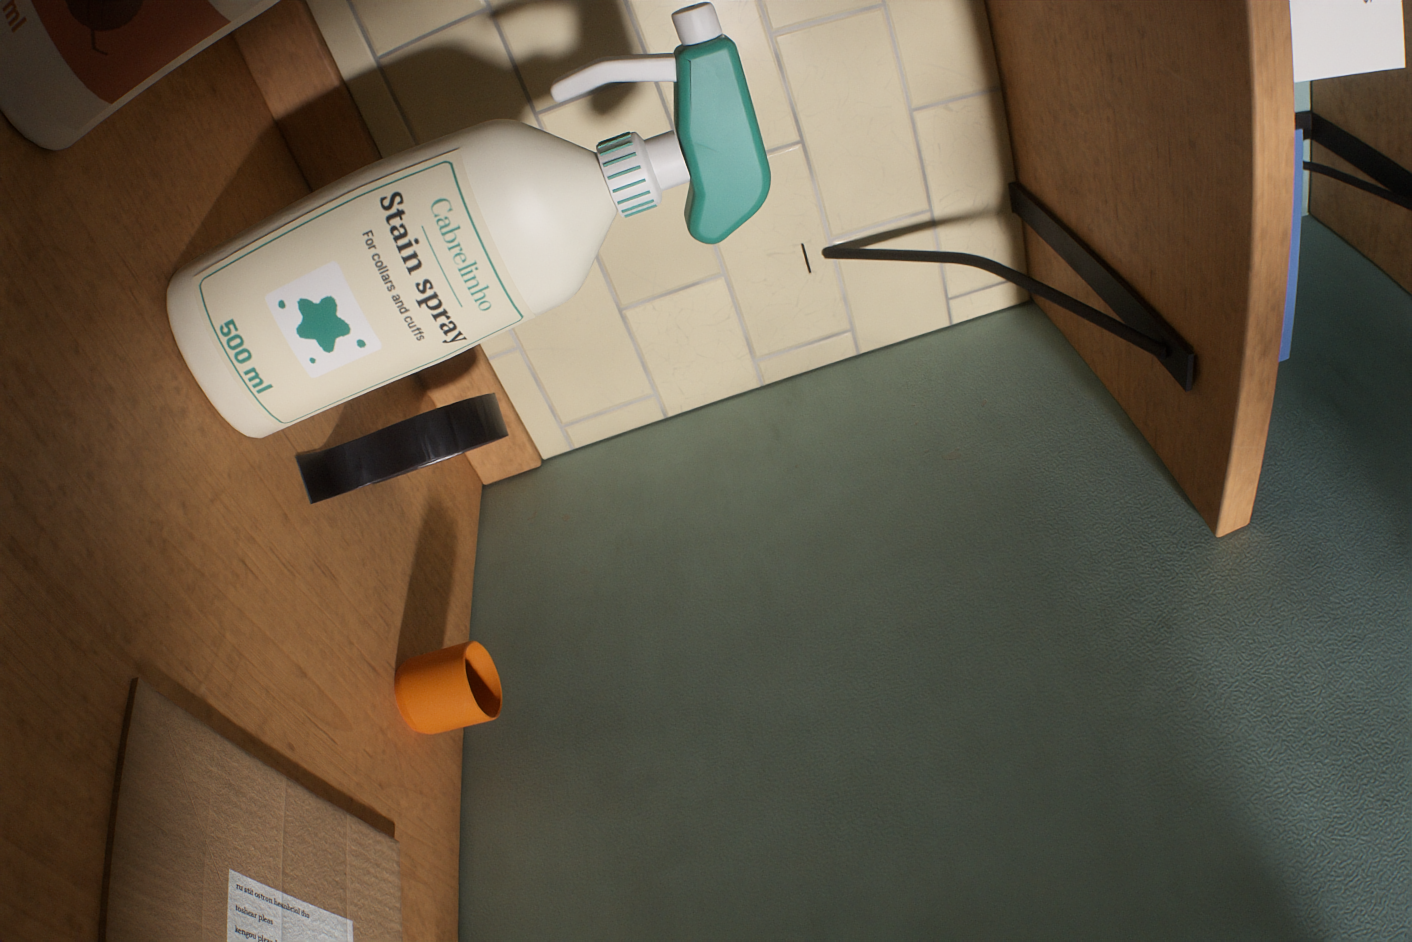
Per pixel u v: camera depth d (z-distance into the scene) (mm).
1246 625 361
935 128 510
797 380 624
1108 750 348
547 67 461
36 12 188
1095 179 416
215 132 374
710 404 636
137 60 220
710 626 485
